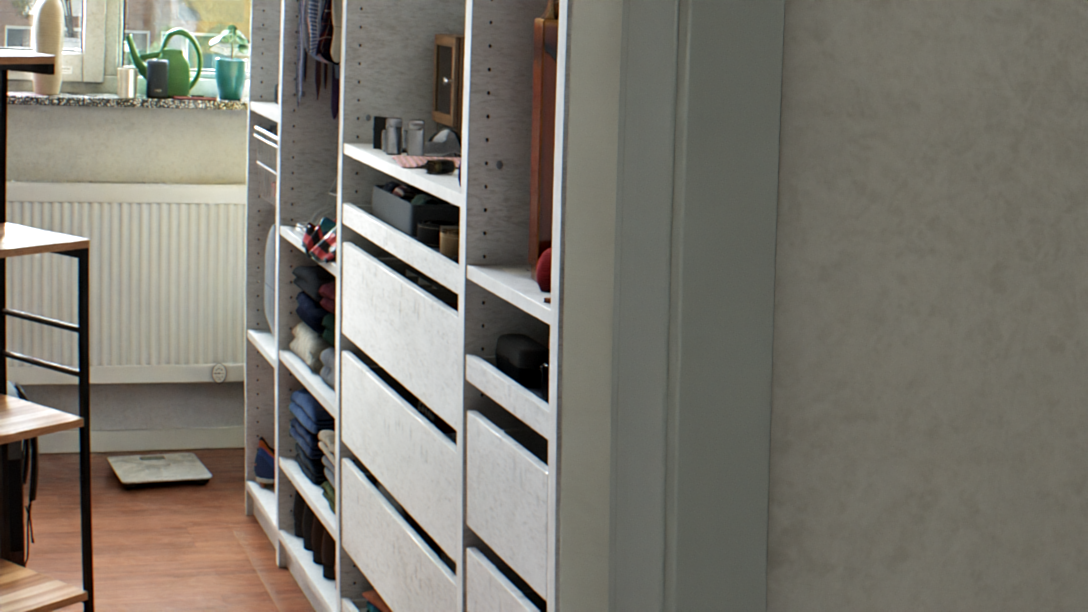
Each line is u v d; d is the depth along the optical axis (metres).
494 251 3.157
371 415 3.712
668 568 0.837
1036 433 0.966
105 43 5.464
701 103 0.829
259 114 4.965
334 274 4.006
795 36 0.868
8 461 4.121
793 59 0.868
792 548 0.883
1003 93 0.941
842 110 0.886
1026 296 0.957
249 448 4.994
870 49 0.893
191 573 4.436
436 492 3.295
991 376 0.947
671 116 0.832
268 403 5.024
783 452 0.877
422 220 3.586
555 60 2.971
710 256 0.836
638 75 0.880
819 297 0.884
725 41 0.834
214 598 4.282
